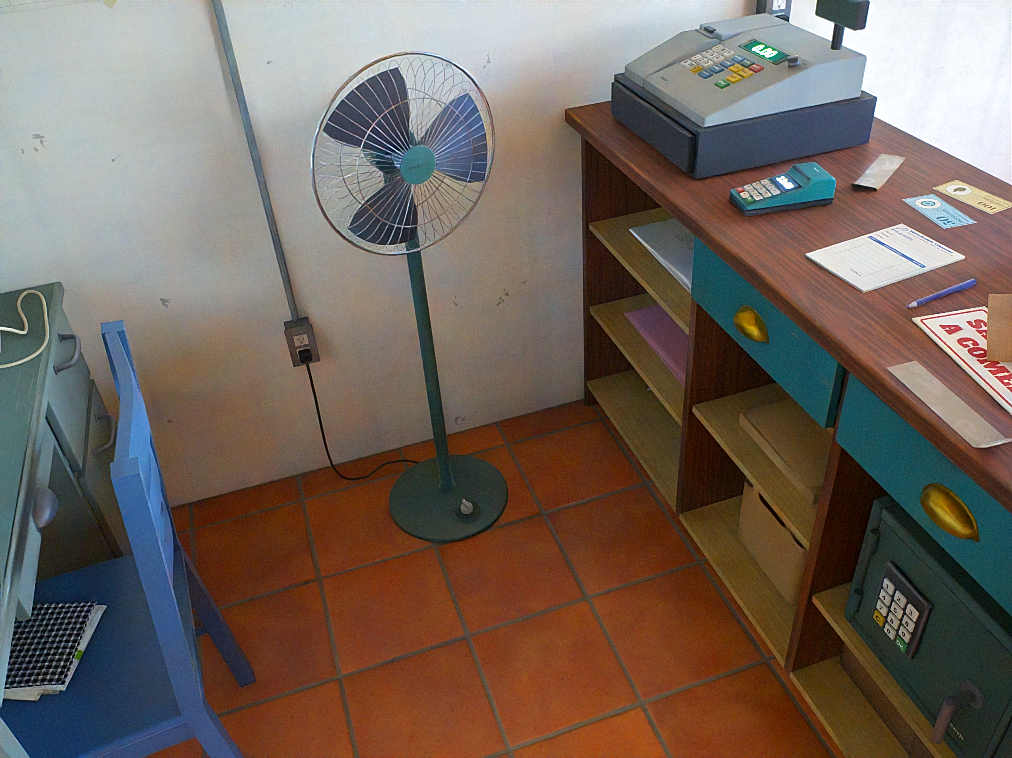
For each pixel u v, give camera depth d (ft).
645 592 6.839
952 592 4.216
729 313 5.318
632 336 7.592
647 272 6.781
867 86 7.832
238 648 6.207
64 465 5.701
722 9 6.967
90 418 6.408
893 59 7.760
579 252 7.828
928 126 8.315
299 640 6.680
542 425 8.540
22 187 6.029
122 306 6.736
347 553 7.361
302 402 7.767
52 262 6.378
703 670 6.254
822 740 5.787
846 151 5.992
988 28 7.905
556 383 8.609
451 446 8.375
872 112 5.888
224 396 7.474
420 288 6.448
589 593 6.869
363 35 6.195
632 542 7.261
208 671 6.508
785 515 5.456
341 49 6.200
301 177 6.624
